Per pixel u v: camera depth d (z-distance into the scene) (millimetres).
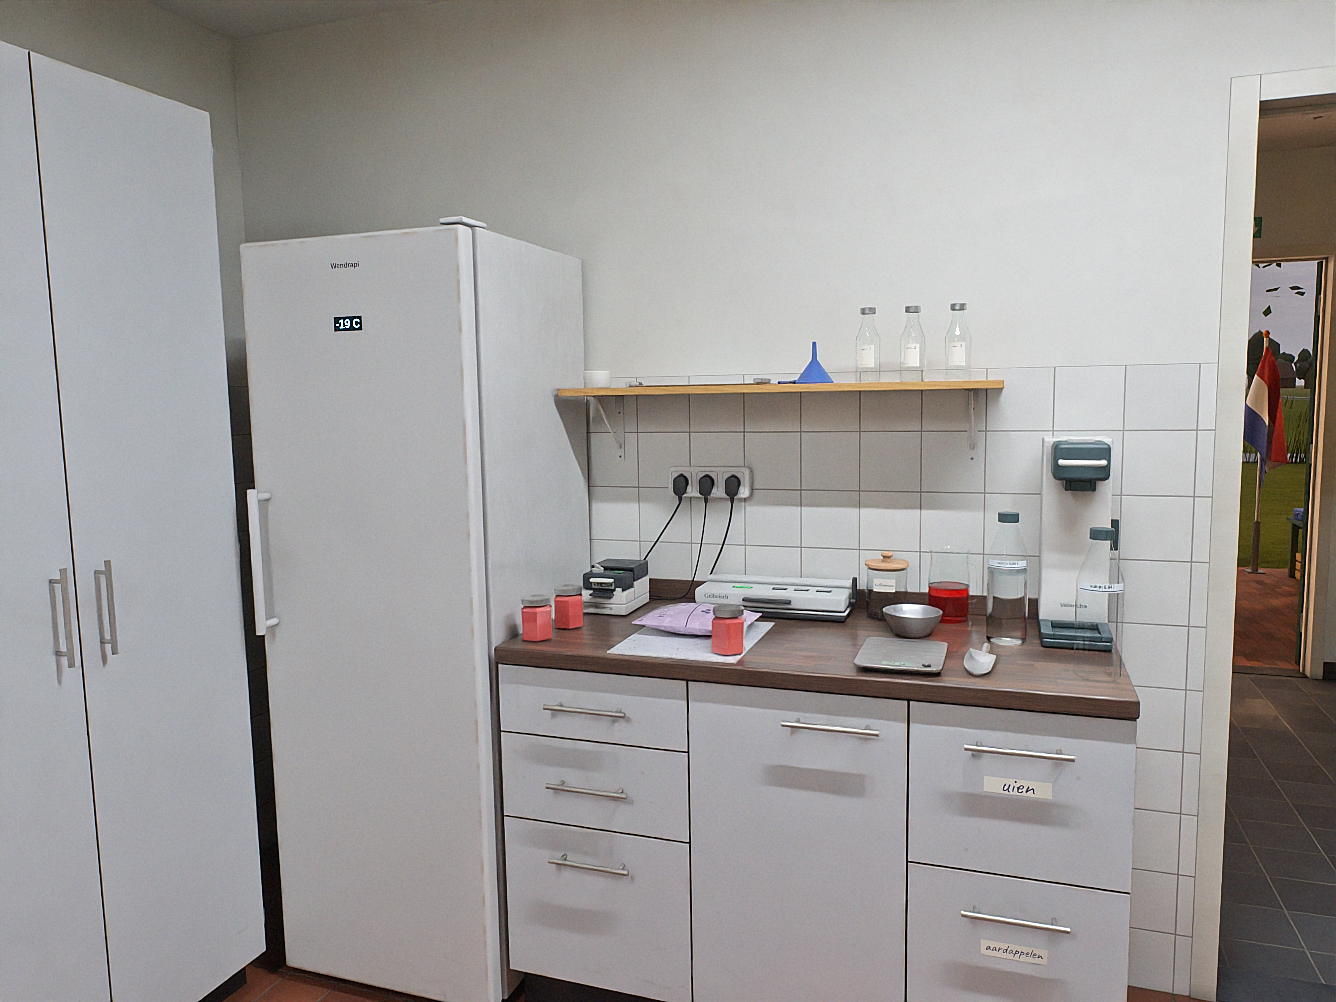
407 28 2683
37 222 1755
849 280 2347
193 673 2115
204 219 2118
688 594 2567
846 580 2383
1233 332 2077
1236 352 2079
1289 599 6403
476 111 2638
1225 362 2088
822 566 2448
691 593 2563
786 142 2362
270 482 2224
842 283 2353
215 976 2192
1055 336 2203
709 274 2465
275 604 2259
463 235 1994
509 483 2199
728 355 2471
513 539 2223
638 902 2073
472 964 2179
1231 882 2776
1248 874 2819
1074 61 2129
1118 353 2163
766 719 1927
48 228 1776
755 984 2000
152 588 2009
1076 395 2202
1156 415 2150
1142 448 2167
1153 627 2200
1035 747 1756
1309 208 4475
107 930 1923
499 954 2200
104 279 1888
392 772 2196
